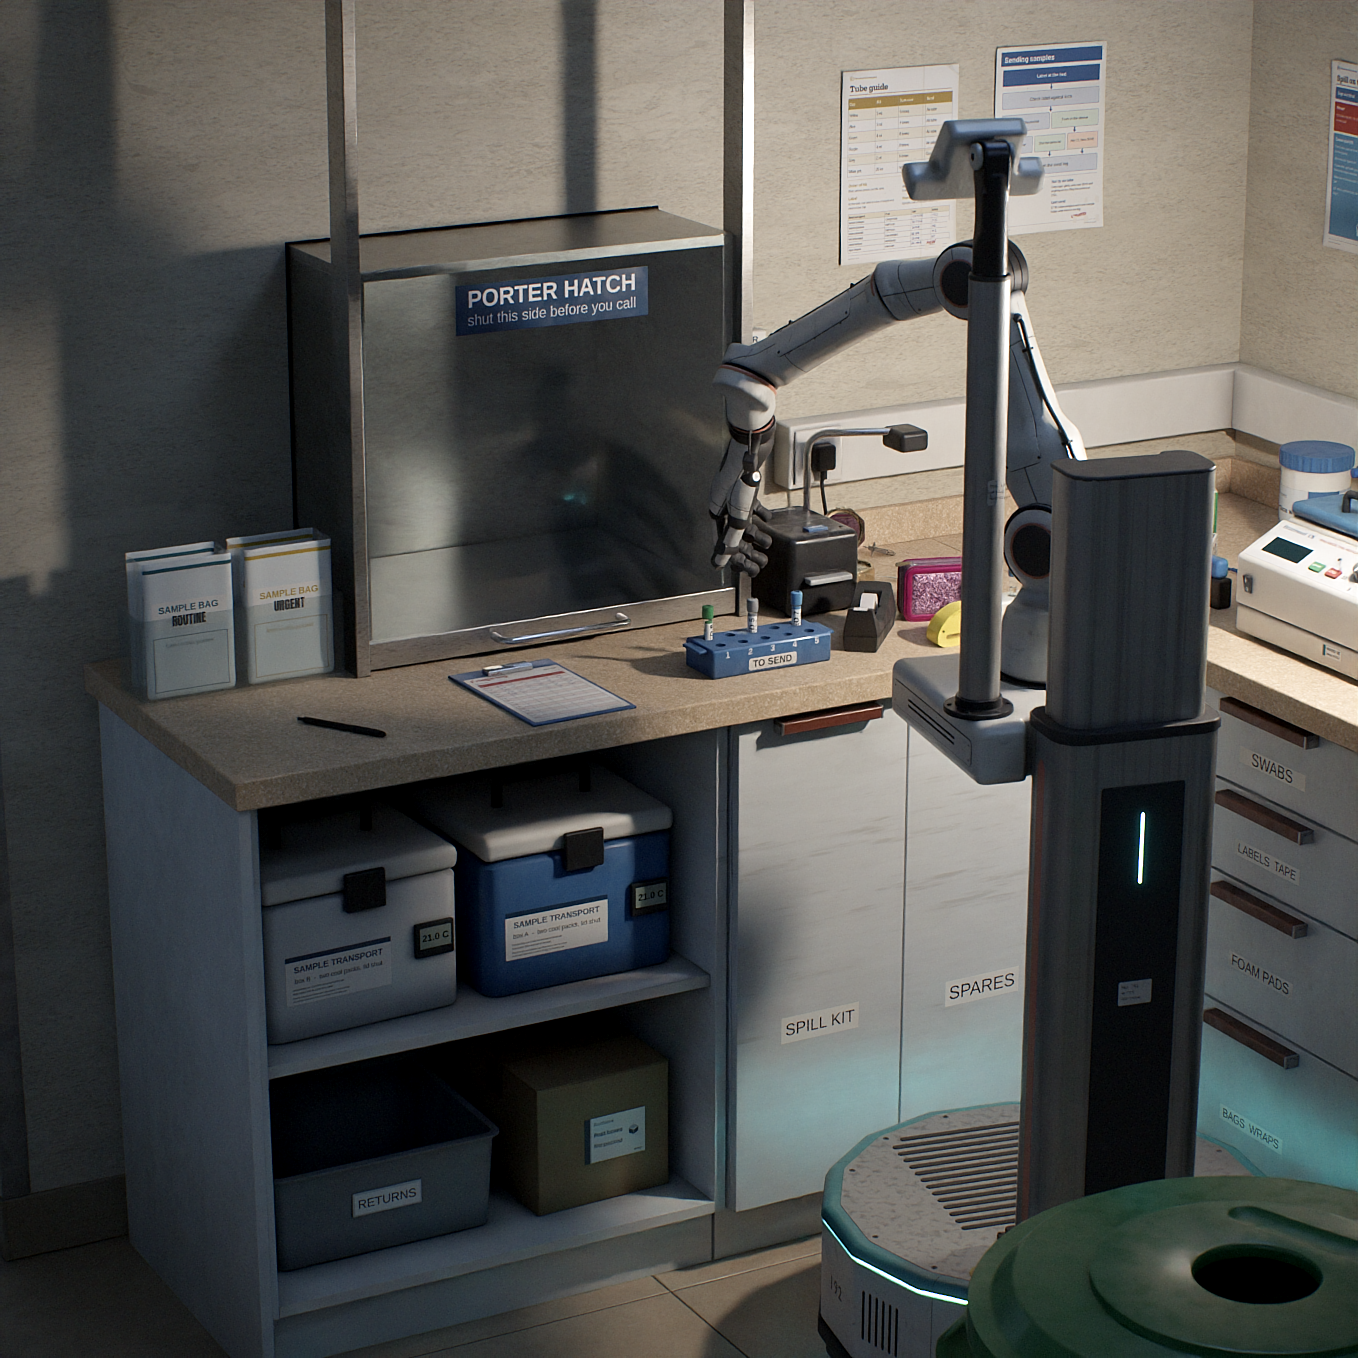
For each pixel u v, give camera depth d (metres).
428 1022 4.827
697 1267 5.146
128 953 4.997
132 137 4.785
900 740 5.009
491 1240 4.969
